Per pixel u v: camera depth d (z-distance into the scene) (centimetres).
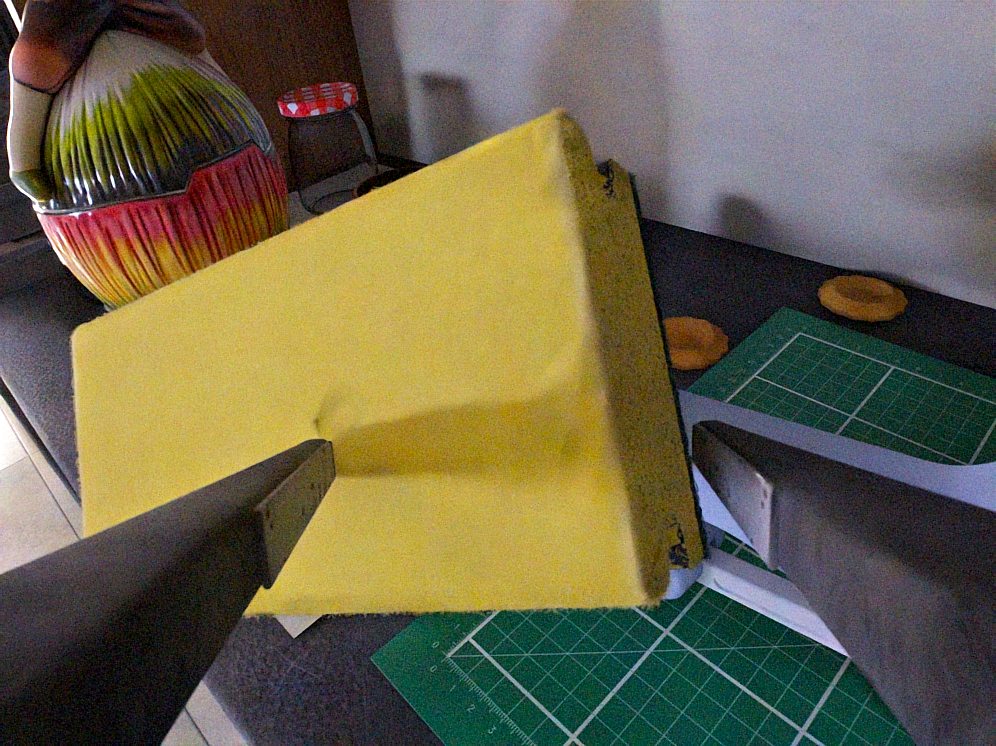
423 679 22.1
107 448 16.3
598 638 22.6
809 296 38.9
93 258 31.6
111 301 34.1
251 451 13.5
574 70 47.9
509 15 49.5
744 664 21.3
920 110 33.7
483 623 23.6
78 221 30.3
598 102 47.8
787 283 40.3
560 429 9.9
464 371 10.9
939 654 5.1
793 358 33.9
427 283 11.4
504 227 10.6
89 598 6.0
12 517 152.3
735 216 44.6
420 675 22.2
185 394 14.8
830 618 6.9
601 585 9.5
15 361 43.2
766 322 36.7
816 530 7.2
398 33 59.1
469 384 10.8
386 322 11.8
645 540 9.6
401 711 21.6
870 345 34.0
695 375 34.1
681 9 40.0
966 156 33.3
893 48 33.2
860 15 33.5
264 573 8.6
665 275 42.7
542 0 46.8
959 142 33.2
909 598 5.5
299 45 60.1
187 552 7.1
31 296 51.2
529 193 10.4
